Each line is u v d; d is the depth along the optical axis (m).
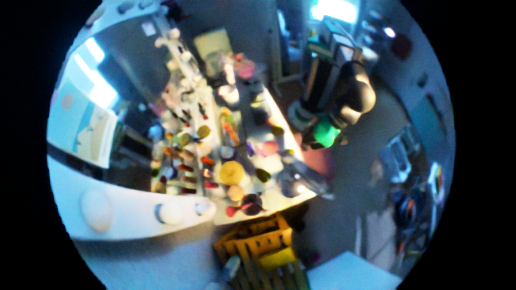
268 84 1.716
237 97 0.571
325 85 0.939
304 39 0.981
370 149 1.061
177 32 0.318
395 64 0.926
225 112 0.487
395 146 0.887
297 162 0.190
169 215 0.147
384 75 1.435
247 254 0.300
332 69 0.755
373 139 1.099
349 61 0.192
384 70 1.360
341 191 0.970
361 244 0.632
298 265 0.252
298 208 0.996
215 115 0.592
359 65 0.177
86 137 0.056
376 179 0.880
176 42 0.498
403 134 0.715
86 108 0.053
